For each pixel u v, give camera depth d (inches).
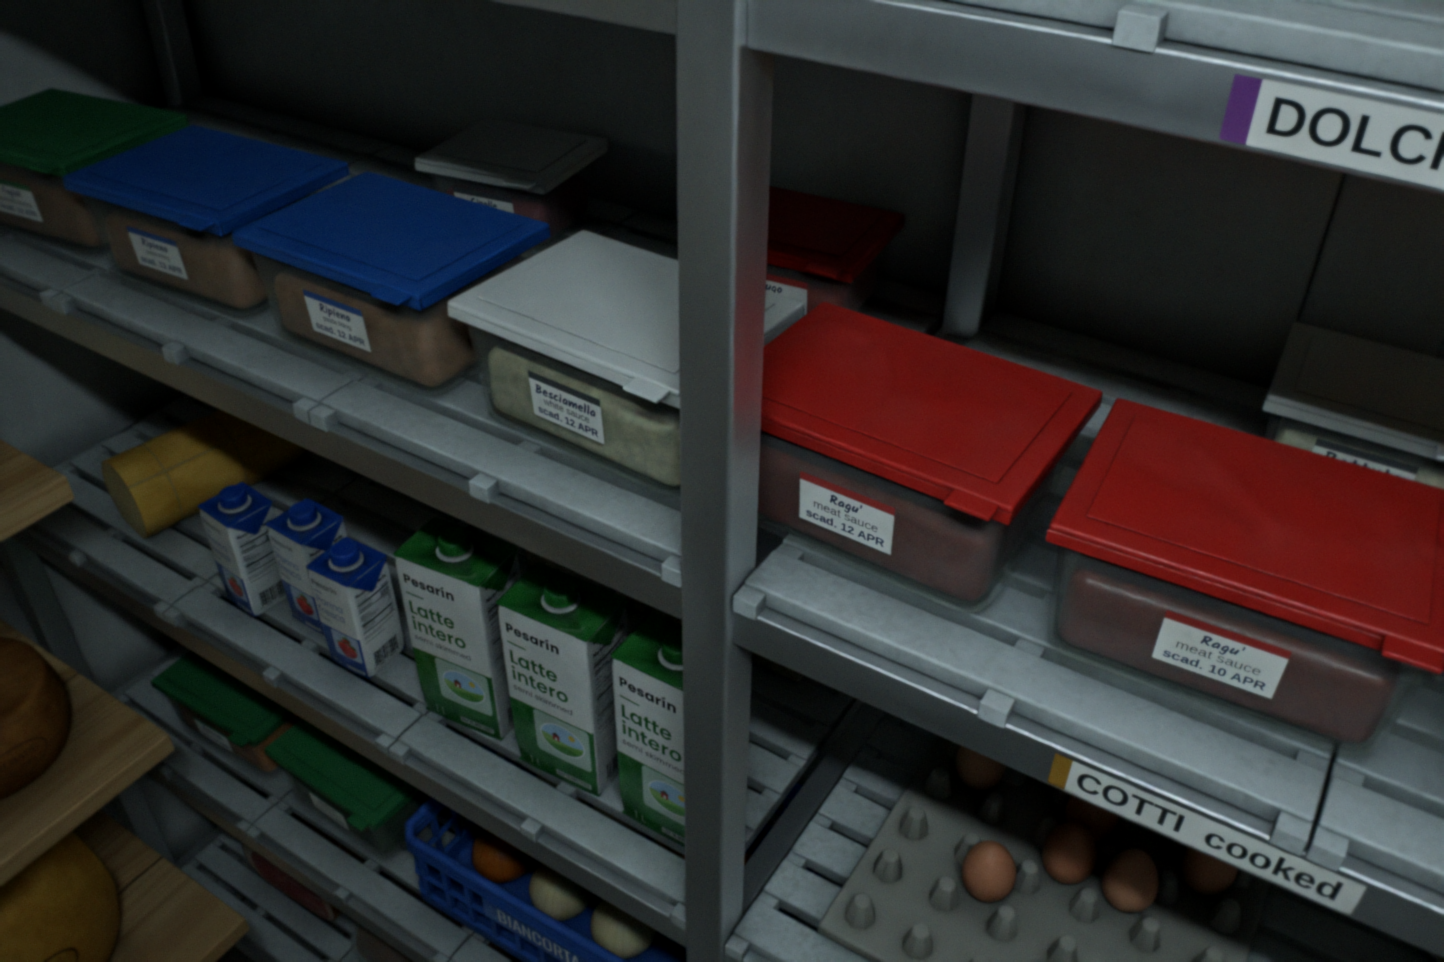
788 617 27.51
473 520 31.91
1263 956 35.58
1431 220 30.71
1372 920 22.11
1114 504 23.95
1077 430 26.58
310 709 44.56
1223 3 16.42
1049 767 24.79
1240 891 36.95
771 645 27.73
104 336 38.52
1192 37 16.49
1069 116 34.74
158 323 37.51
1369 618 21.30
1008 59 17.72
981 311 37.56
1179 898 36.76
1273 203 32.78
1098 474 24.87
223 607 47.98
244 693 58.57
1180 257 35.05
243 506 45.57
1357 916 22.26
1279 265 33.55
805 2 19.05
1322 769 23.33
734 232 21.98
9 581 57.40
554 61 44.24
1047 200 36.46
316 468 55.87
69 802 47.95
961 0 18.04
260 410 35.24
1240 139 16.44
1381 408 28.48
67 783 48.75
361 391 34.26
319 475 55.42
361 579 42.44
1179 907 36.50
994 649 25.92
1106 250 36.23
